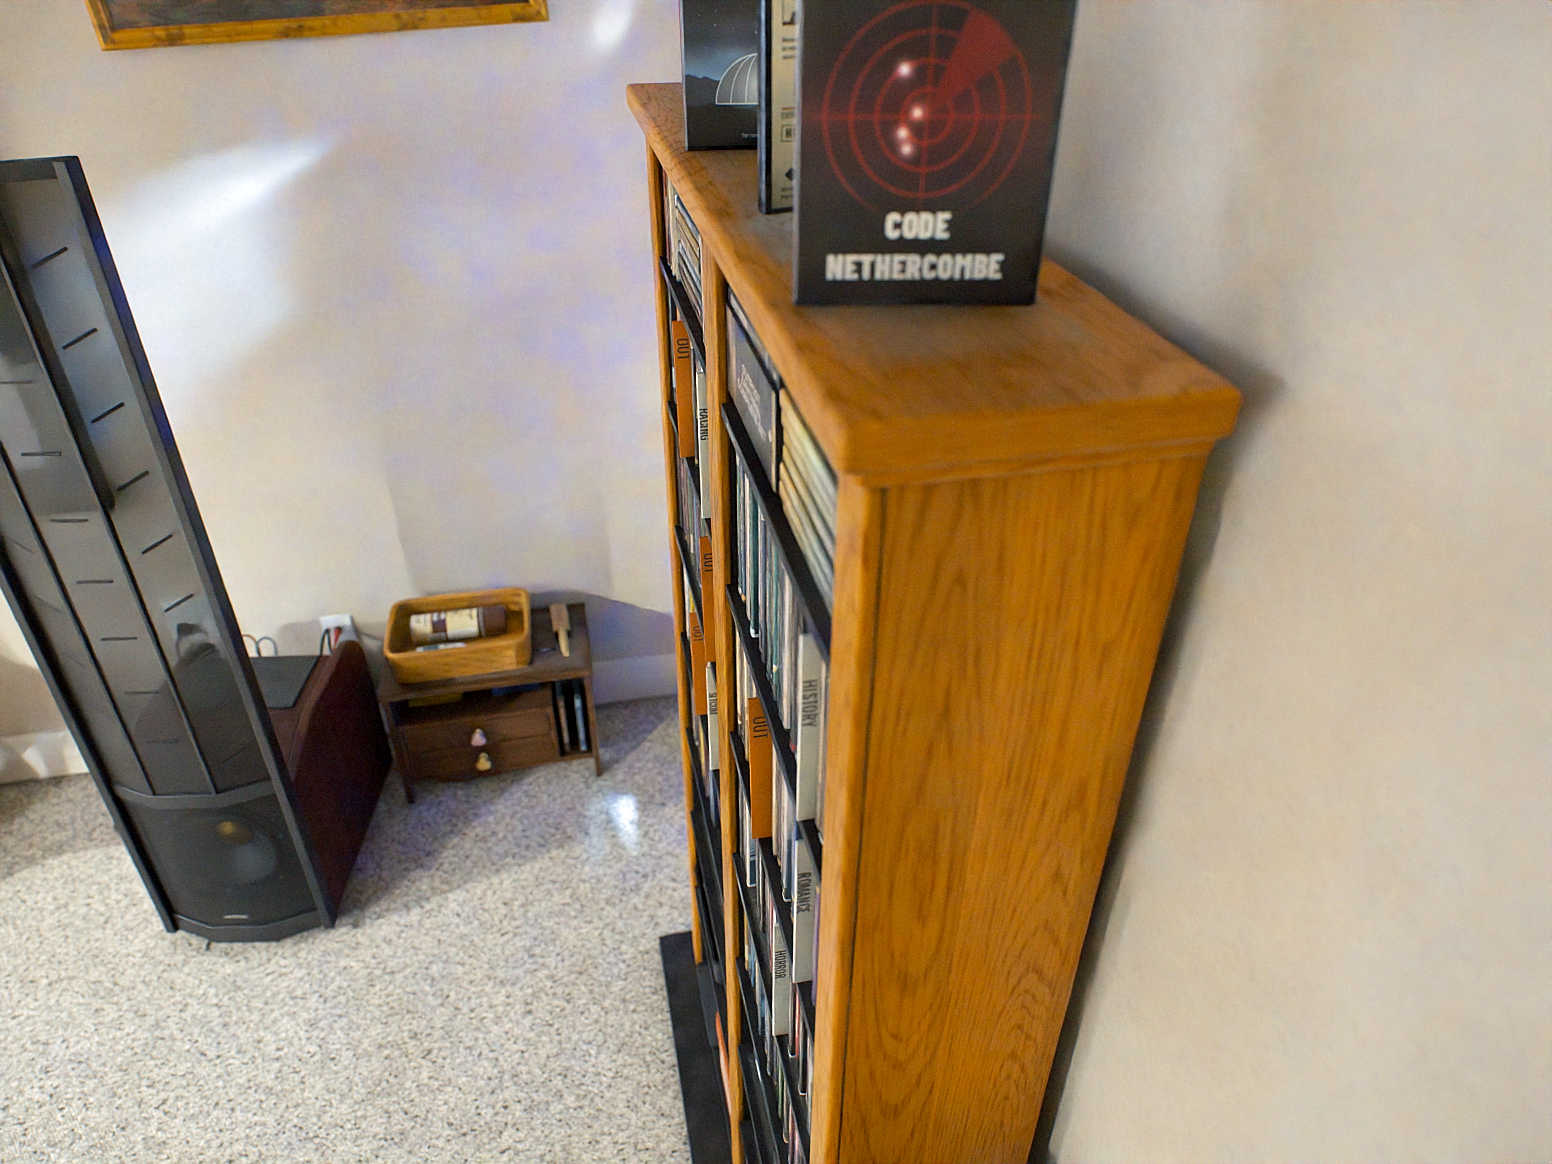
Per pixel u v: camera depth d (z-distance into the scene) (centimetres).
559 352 223.1
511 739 240.1
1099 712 60.7
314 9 179.8
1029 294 57.8
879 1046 74.7
